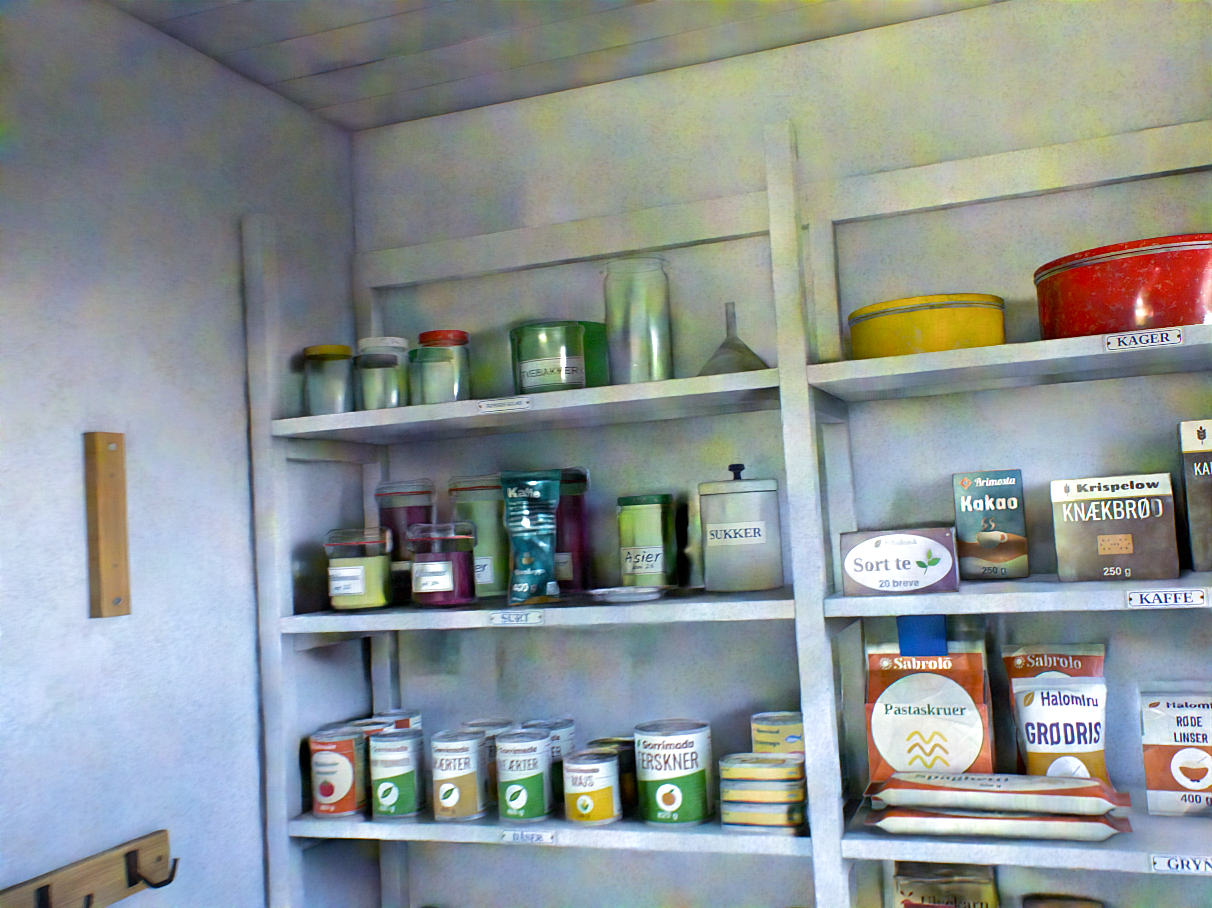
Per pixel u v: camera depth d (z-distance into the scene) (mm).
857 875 1641
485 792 1588
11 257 1314
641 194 1819
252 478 1682
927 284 1666
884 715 1494
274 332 1685
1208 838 1295
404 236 1961
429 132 1951
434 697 1916
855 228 1703
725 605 1425
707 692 1758
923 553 1375
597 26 1637
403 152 1967
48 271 1362
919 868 1557
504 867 1863
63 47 1412
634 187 1823
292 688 1662
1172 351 1304
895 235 1683
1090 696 1440
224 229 1667
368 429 1652
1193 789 1384
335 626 1613
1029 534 1609
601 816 1498
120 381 1454
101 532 1377
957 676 1483
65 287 1384
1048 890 1588
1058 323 1390
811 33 1706
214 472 1606
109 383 1437
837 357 1672
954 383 1506
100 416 1419
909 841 1344
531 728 1618
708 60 1782
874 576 1391
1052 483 1425
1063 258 1375
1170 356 1352
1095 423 1585
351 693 1878
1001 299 1446
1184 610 1541
